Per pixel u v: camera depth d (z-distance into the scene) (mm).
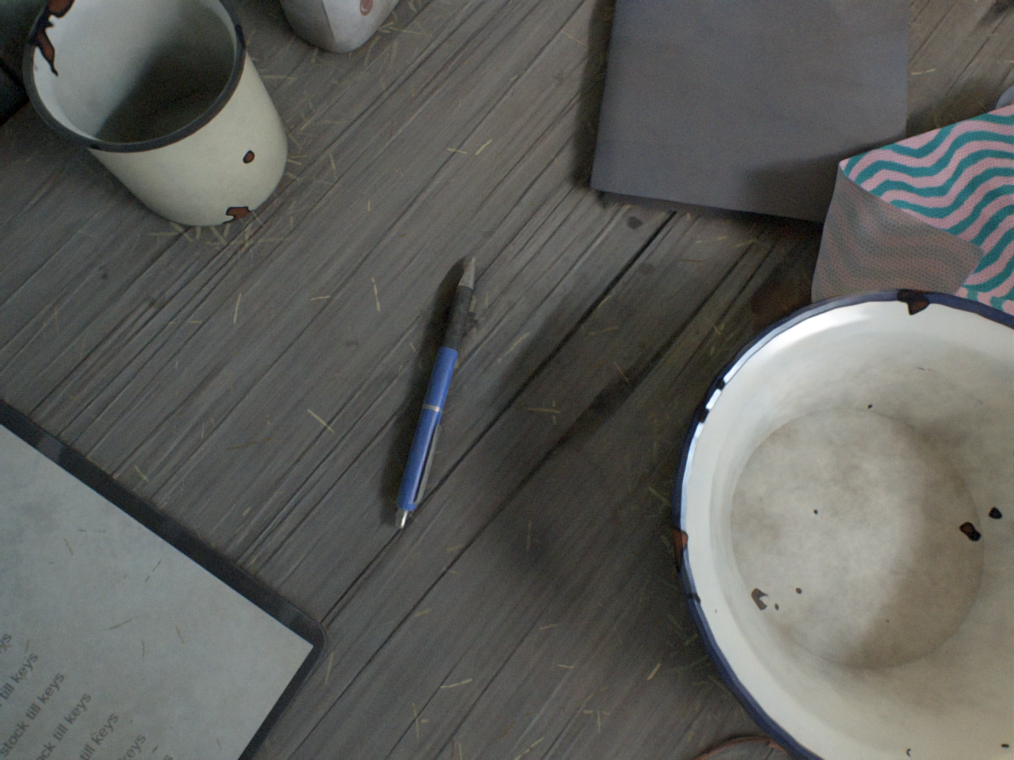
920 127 378
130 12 315
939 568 320
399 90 379
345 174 367
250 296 350
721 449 285
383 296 351
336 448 333
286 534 324
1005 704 278
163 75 354
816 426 335
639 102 367
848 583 318
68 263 353
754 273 357
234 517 325
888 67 371
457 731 305
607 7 393
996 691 284
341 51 379
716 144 360
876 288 318
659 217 364
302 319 348
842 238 325
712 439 280
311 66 381
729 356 347
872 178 353
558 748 304
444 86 380
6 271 351
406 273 354
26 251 354
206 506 326
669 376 344
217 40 330
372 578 320
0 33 345
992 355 294
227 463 331
